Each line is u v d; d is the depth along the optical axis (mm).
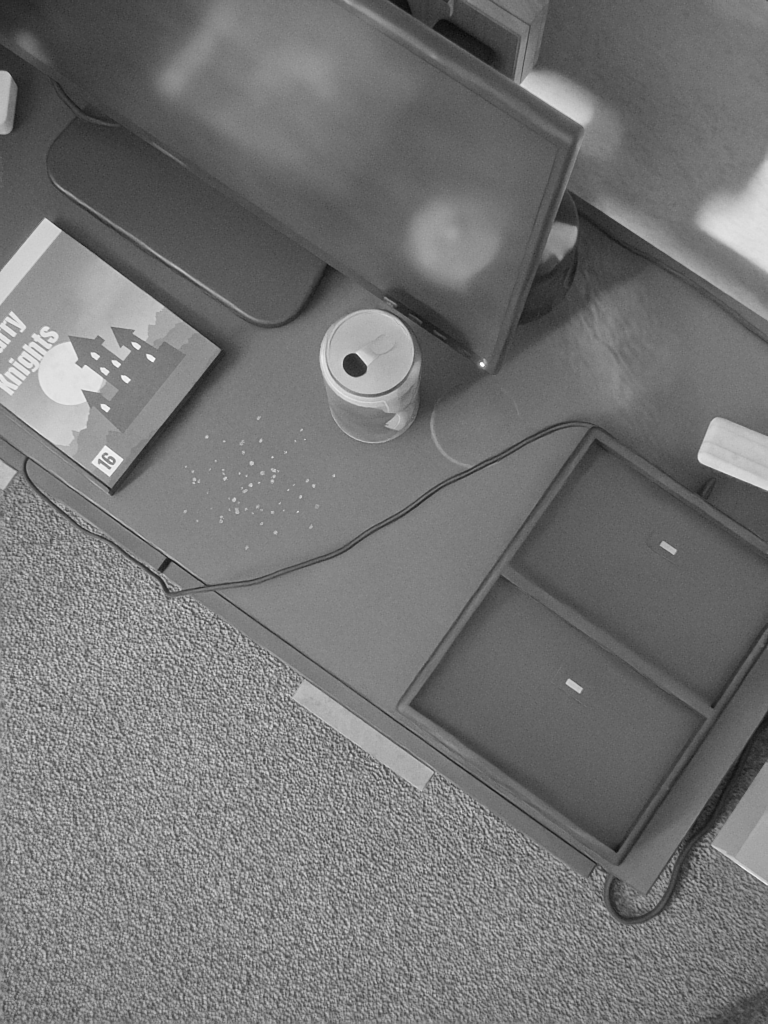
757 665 948
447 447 977
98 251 1005
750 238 973
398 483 973
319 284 998
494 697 938
